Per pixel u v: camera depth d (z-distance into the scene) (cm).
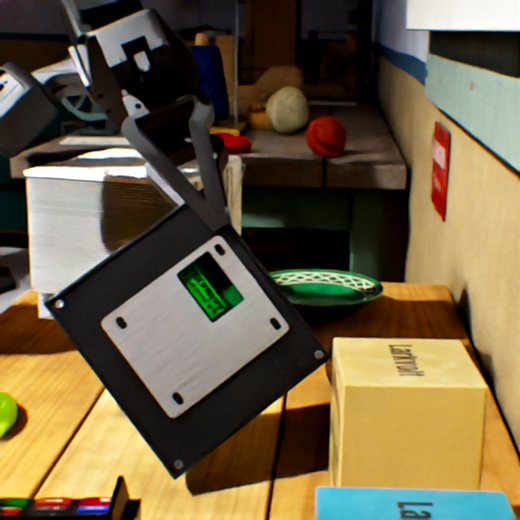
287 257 273.2
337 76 304.0
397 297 95.0
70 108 192.0
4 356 76.3
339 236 376.9
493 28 47.6
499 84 62.9
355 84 426.0
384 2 283.4
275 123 200.3
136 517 47.1
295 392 69.7
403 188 158.5
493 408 67.4
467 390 40.0
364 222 163.8
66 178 67.9
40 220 70.0
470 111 76.2
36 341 80.1
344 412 40.3
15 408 63.6
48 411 65.6
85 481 55.7
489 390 70.9
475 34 75.0
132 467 57.5
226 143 170.0
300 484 55.7
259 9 304.7
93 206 68.2
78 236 68.7
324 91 309.2
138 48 52.8
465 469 40.9
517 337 64.1
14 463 57.8
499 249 72.1
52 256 70.2
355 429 40.5
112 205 67.7
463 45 82.0
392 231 205.0
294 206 164.9
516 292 65.0
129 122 54.2
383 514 29.3
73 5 58.4
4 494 54.0
